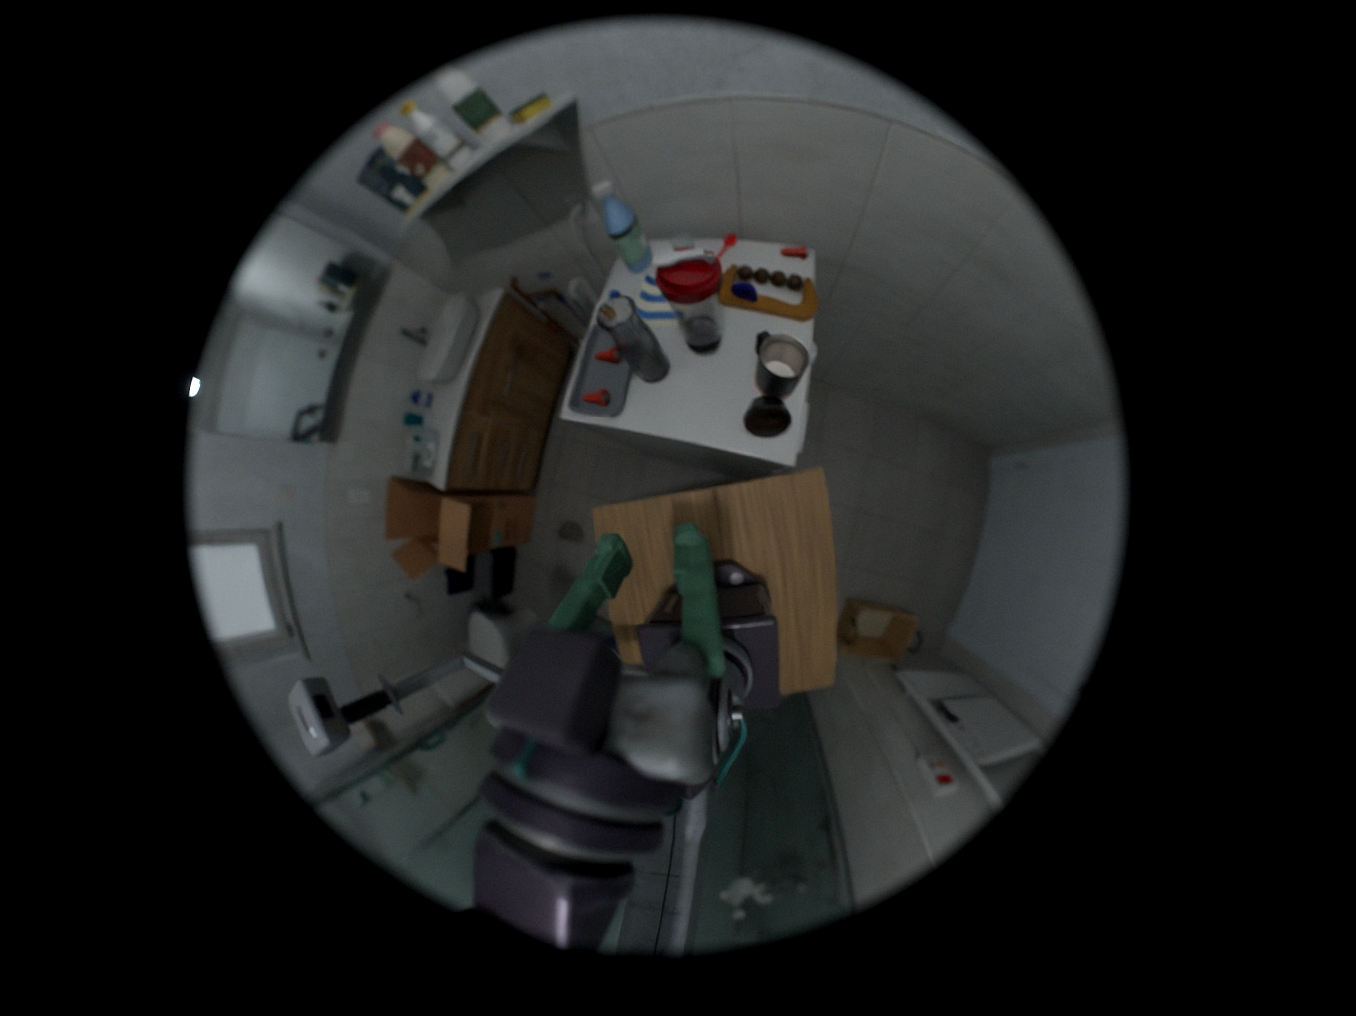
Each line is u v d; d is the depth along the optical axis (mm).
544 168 322
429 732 392
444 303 907
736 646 290
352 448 695
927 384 734
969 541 852
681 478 1373
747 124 179
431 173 194
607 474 1498
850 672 776
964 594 827
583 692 54
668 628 329
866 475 1092
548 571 1614
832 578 448
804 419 518
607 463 1500
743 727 157
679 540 155
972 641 634
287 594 371
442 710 924
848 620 990
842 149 158
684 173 335
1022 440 545
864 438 1095
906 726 415
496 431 1164
